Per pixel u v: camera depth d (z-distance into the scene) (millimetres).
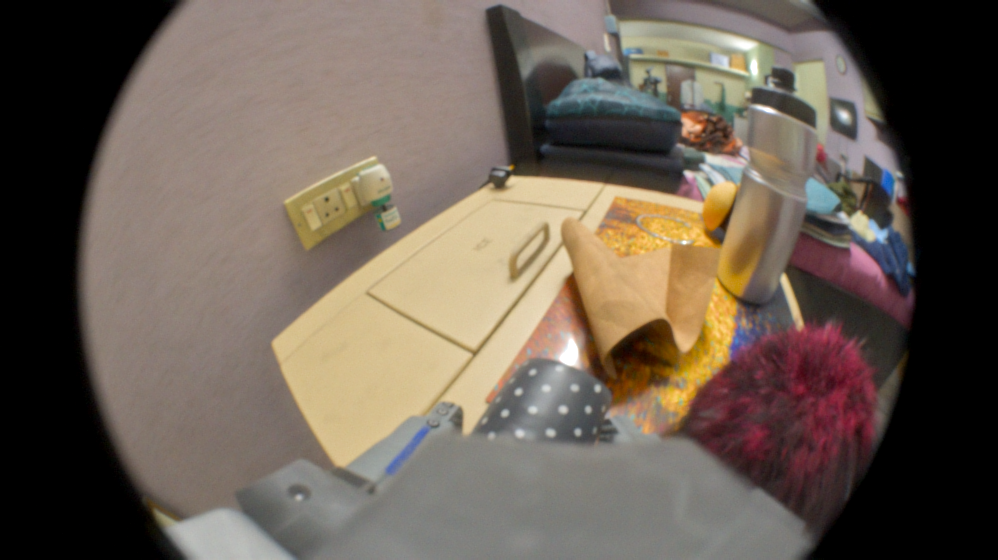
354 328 227
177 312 158
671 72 4606
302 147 290
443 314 228
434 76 443
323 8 190
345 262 415
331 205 337
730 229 166
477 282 257
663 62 4547
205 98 118
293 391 169
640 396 132
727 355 132
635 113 461
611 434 86
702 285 139
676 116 429
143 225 87
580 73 910
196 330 189
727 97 3954
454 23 416
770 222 116
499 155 712
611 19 1326
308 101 266
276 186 275
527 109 604
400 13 307
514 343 189
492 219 372
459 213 410
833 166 624
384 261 324
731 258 166
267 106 214
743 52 2586
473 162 630
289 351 210
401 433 70
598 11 1208
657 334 165
